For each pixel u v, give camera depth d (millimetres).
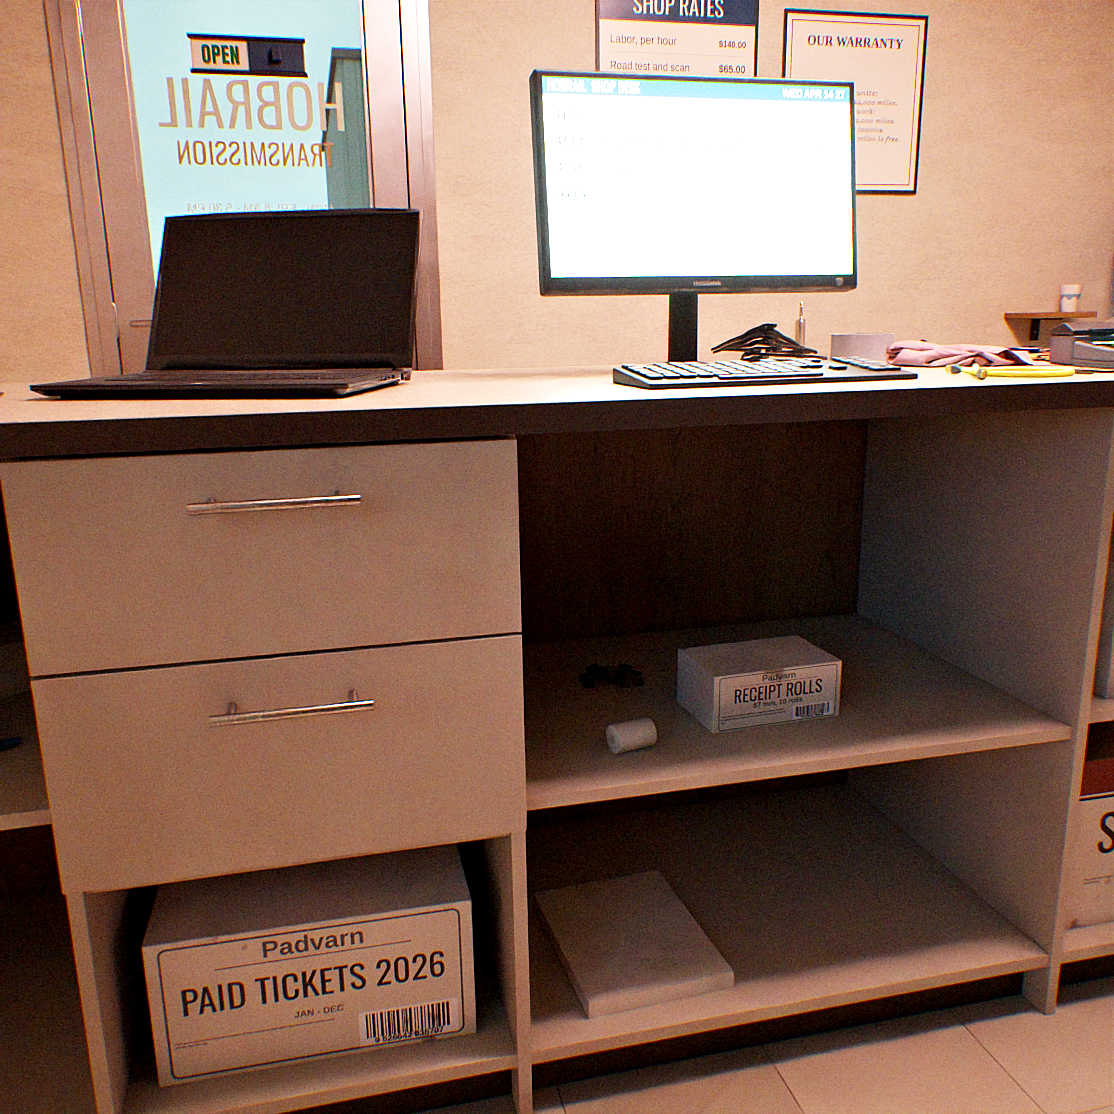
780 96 1487
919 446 1695
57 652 1023
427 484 1073
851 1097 1347
